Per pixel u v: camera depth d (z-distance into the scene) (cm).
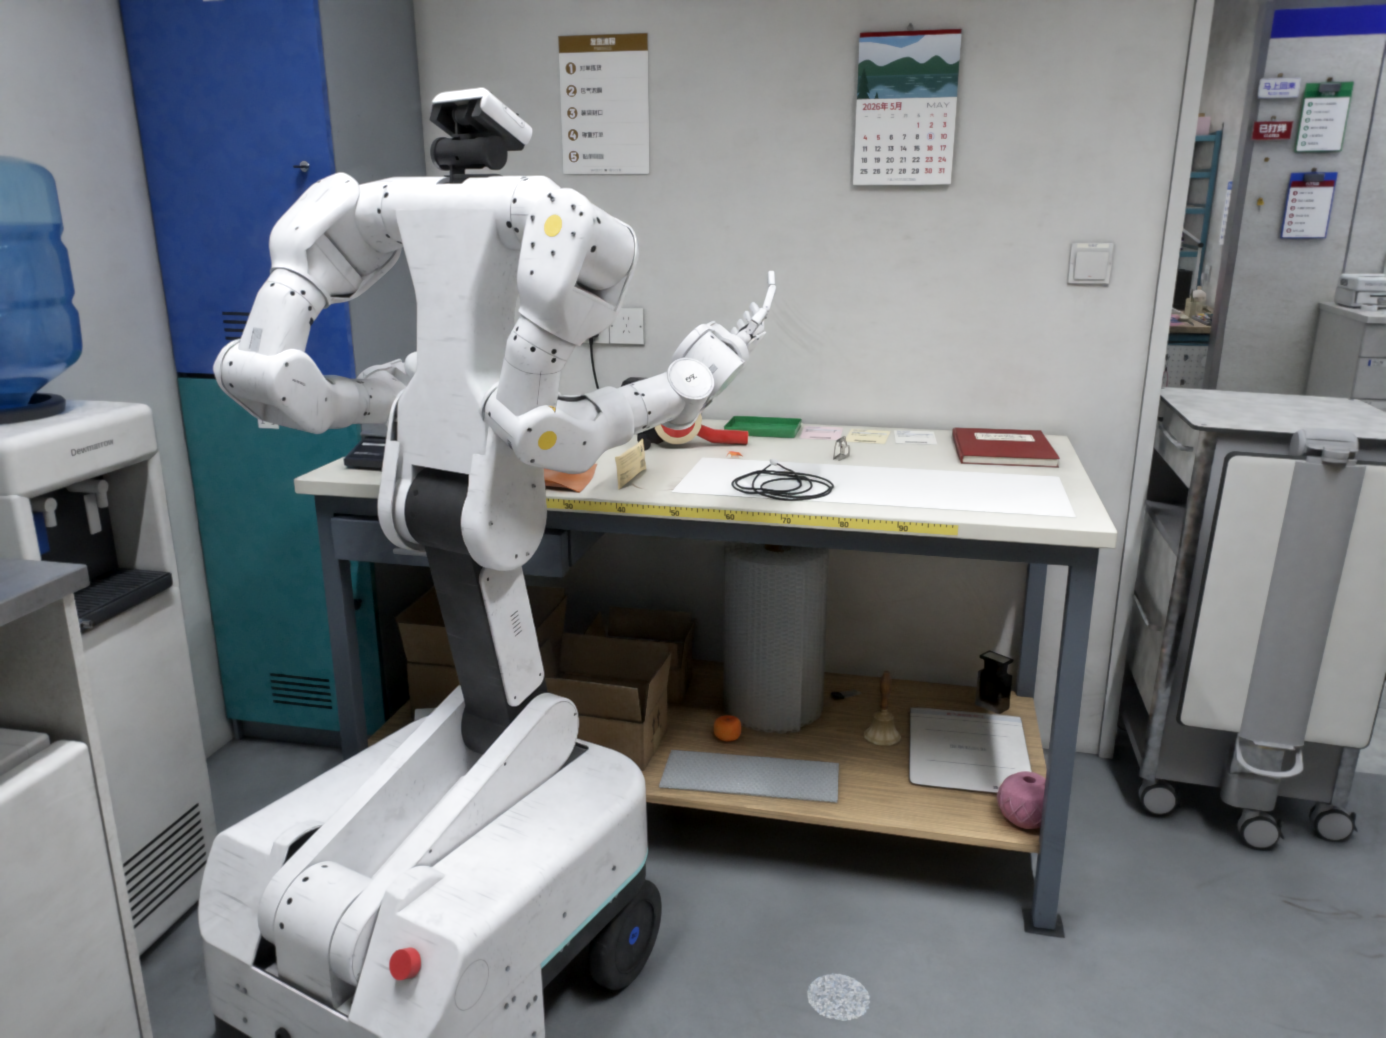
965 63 219.5
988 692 241.7
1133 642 248.4
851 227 234.0
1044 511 179.0
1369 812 232.9
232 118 214.7
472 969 139.3
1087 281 225.4
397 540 162.0
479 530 150.7
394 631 250.9
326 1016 145.3
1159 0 208.7
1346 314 387.1
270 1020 153.3
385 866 150.6
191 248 225.3
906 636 258.6
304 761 253.7
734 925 196.6
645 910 182.7
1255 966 186.8
